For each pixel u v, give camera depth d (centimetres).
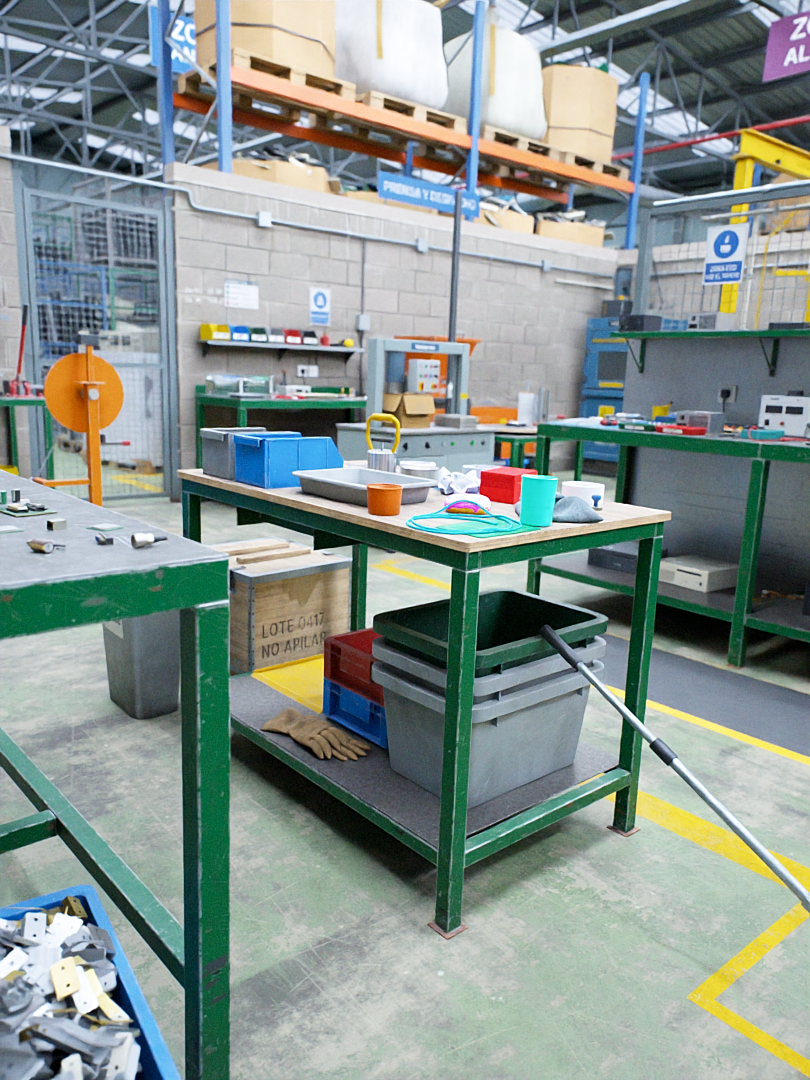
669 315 943.0
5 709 273.5
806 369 375.9
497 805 189.5
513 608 225.7
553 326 933.8
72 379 402.2
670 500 433.4
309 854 198.5
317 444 217.8
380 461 234.8
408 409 517.4
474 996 156.1
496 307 870.5
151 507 651.5
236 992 155.0
